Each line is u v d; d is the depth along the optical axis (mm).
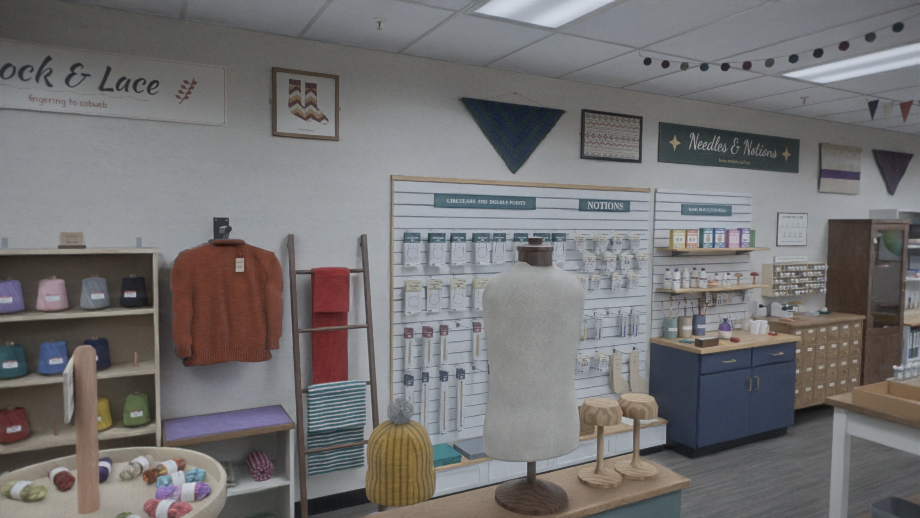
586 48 3570
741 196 5282
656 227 4820
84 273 2974
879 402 2858
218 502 1266
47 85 2860
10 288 2702
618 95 4579
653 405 1955
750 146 5326
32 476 1394
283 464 3319
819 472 4312
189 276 2915
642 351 4840
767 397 4860
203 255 2945
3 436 2713
